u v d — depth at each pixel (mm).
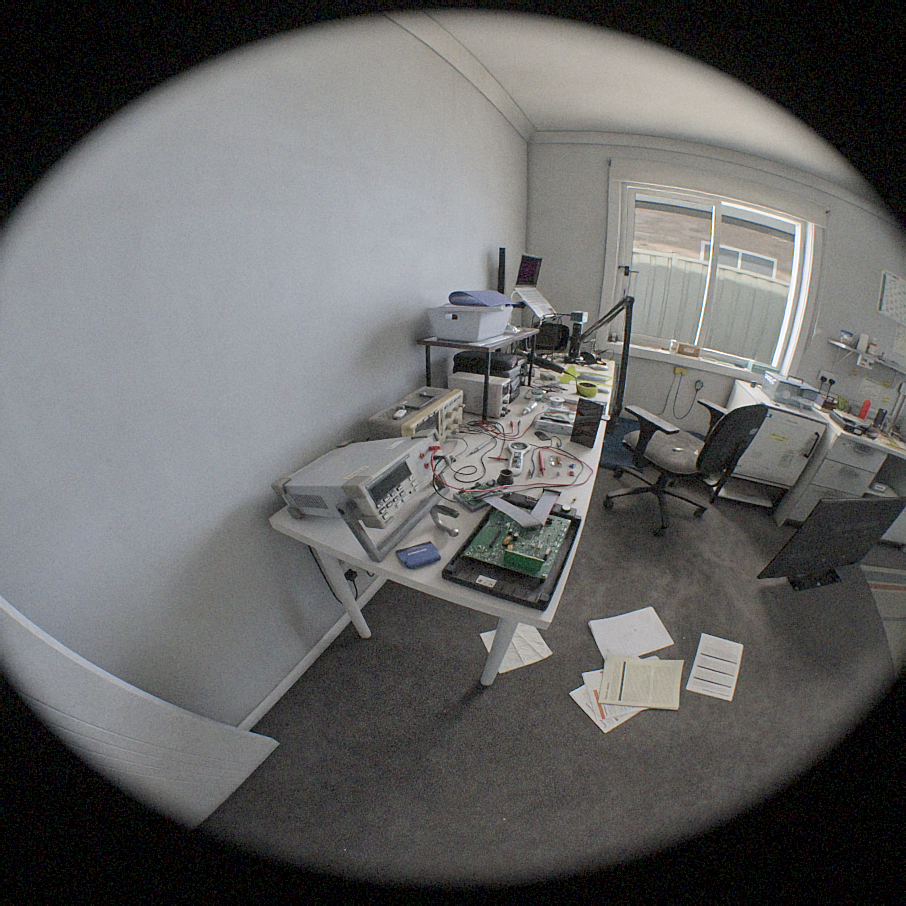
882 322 973
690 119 733
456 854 342
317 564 915
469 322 968
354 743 709
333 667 970
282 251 549
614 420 1162
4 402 201
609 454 2304
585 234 1674
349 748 690
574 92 766
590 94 757
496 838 397
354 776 596
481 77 706
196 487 544
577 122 1091
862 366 1092
